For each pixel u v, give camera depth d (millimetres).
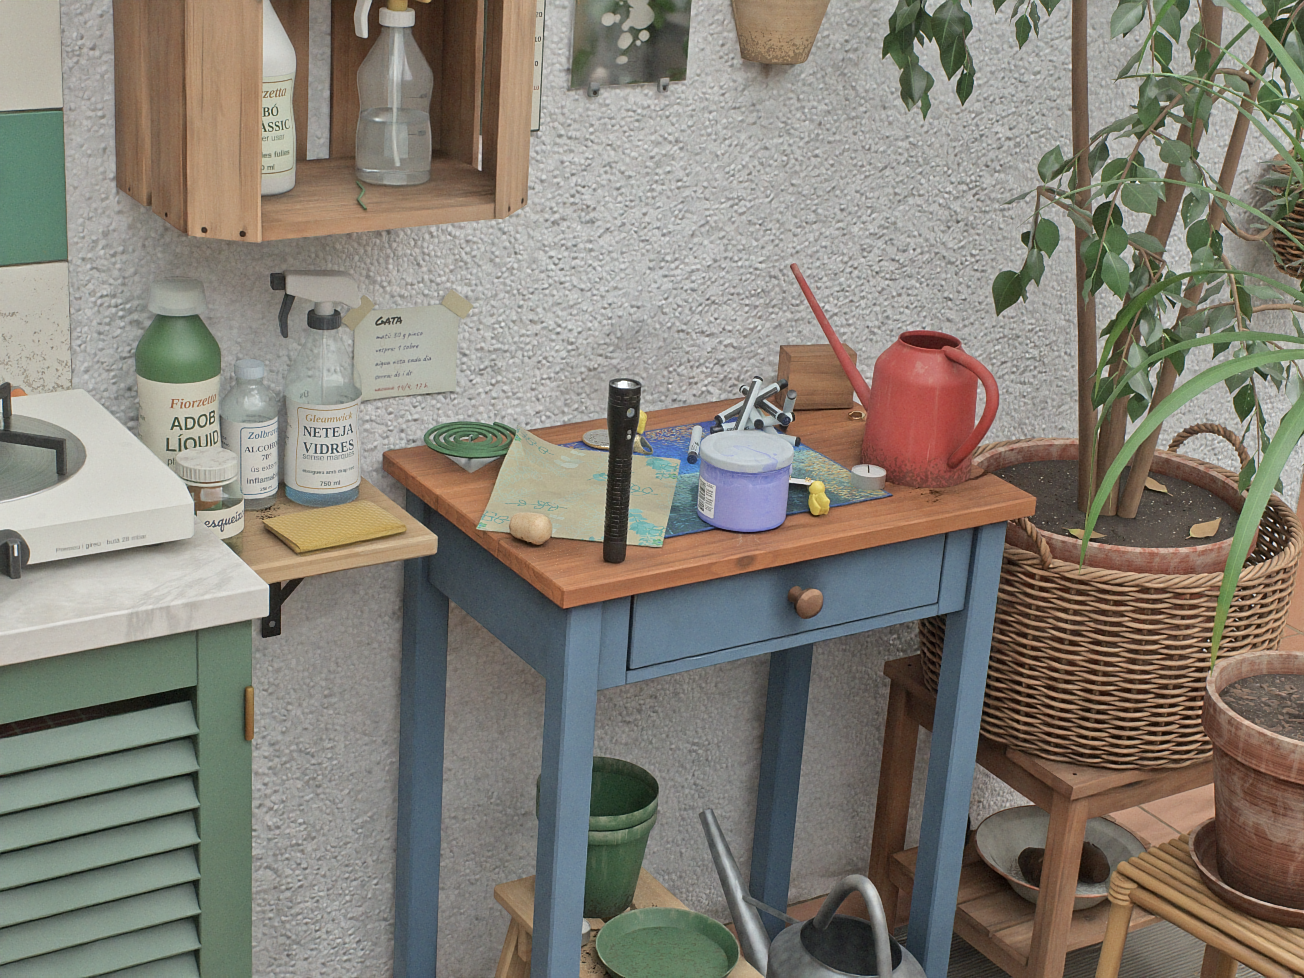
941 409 2454
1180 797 3456
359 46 2302
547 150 2478
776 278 2709
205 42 2011
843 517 2389
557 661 2246
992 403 2404
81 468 1976
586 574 2209
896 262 2801
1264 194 3113
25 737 1870
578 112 2481
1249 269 3151
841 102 2669
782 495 2332
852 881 2568
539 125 2445
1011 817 2968
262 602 1912
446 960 2808
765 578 2344
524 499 2372
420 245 2435
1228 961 2535
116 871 1960
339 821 2646
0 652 1799
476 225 2462
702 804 2948
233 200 2061
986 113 2794
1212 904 2272
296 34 2261
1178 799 3450
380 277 2421
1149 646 2569
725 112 2585
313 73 2299
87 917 1959
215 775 1965
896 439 2473
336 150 2329
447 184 2258
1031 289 2940
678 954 2526
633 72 2492
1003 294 2534
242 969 2053
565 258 2539
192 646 1907
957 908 2846
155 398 2236
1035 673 2617
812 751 3022
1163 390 2639
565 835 2310
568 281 2552
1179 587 2543
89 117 2190
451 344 2495
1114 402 2660
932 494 2467
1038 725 2647
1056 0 2222
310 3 2271
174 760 1945
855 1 2630
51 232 2199
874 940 2547
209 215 2069
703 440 2350
